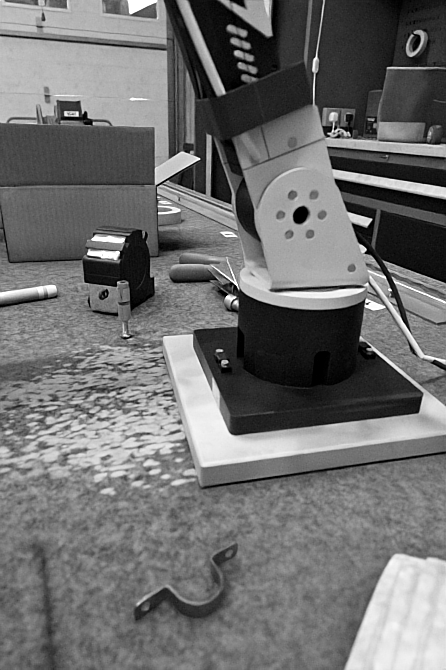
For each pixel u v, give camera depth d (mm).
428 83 1781
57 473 299
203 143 3659
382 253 2011
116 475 298
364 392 335
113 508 274
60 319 528
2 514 267
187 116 5553
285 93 266
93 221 731
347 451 305
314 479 301
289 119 278
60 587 227
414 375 432
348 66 2404
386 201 1949
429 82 1780
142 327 514
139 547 249
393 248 1948
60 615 214
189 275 656
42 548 247
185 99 5538
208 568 239
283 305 317
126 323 481
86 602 220
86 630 208
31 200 697
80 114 3165
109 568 237
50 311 549
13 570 229
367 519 271
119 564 239
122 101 5288
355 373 361
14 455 314
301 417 316
